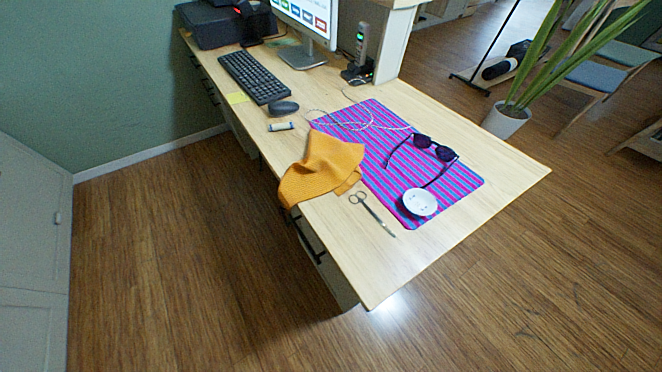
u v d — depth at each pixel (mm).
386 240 469
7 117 1105
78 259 1183
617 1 1569
